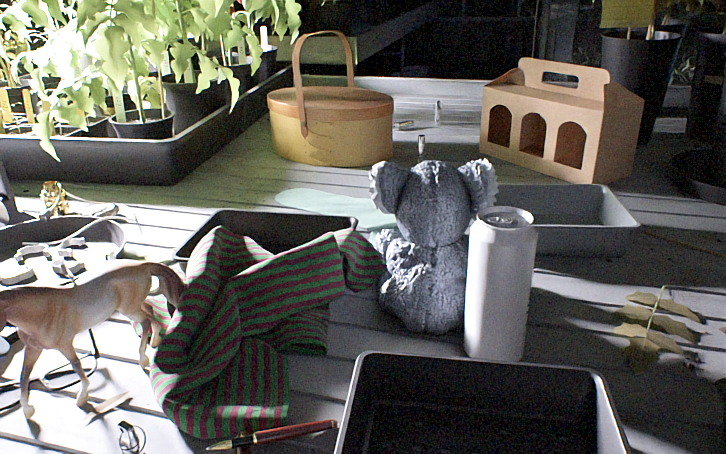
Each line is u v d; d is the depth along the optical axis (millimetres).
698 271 798
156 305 727
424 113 1627
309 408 578
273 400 580
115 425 565
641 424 547
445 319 655
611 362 629
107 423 568
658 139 1342
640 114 1083
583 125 1056
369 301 751
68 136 1207
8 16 981
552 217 962
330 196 1076
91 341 643
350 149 1214
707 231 908
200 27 1280
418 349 658
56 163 1171
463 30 6554
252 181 1170
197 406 553
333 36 2917
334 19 2874
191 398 583
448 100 1758
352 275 787
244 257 739
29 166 1189
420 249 668
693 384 594
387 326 700
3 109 1310
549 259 841
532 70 1193
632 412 565
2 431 563
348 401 506
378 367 568
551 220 960
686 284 768
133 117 1241
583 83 1102
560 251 840
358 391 524
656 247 865
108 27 882
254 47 1269
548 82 1729
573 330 689
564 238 827
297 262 706
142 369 641
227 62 1657
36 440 552
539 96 1139
